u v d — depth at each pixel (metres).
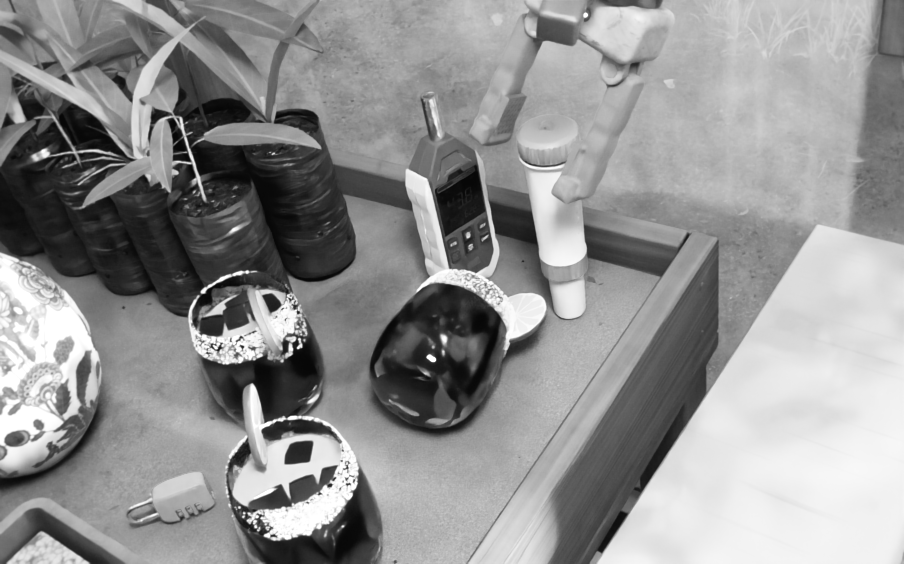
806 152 2.220
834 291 0.782
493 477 0.703
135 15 0.764
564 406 0.737
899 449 0.662
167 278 0.855
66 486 0.764
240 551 0.690
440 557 0.660
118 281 0.911
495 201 0.883
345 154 0.983
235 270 0.791
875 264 0.797
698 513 0.652
